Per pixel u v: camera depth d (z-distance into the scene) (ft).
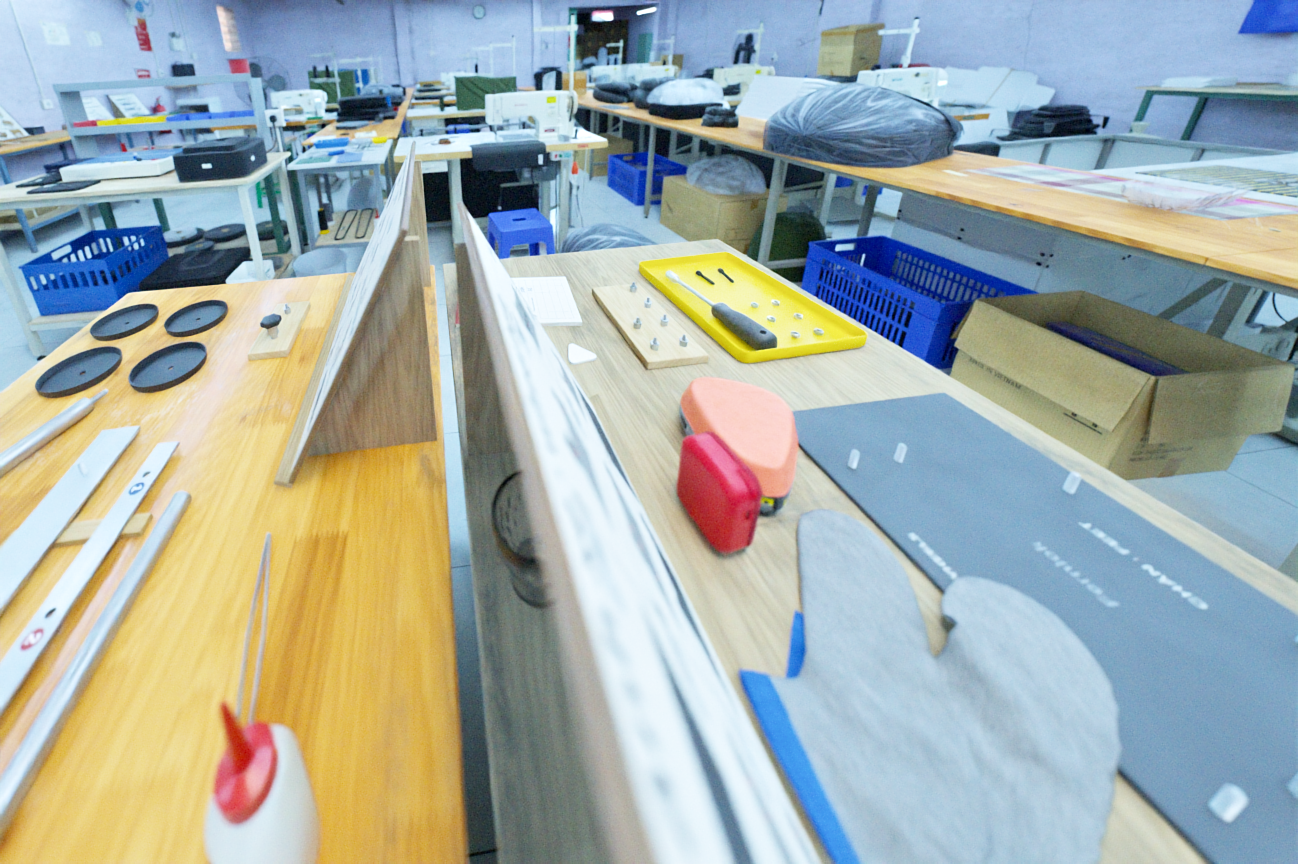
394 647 1.037
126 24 17.093
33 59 12.892
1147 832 0.746
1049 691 0.891
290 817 0.678
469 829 2.267
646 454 1.498
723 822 0.391
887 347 1.950
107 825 0.811
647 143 14.476
